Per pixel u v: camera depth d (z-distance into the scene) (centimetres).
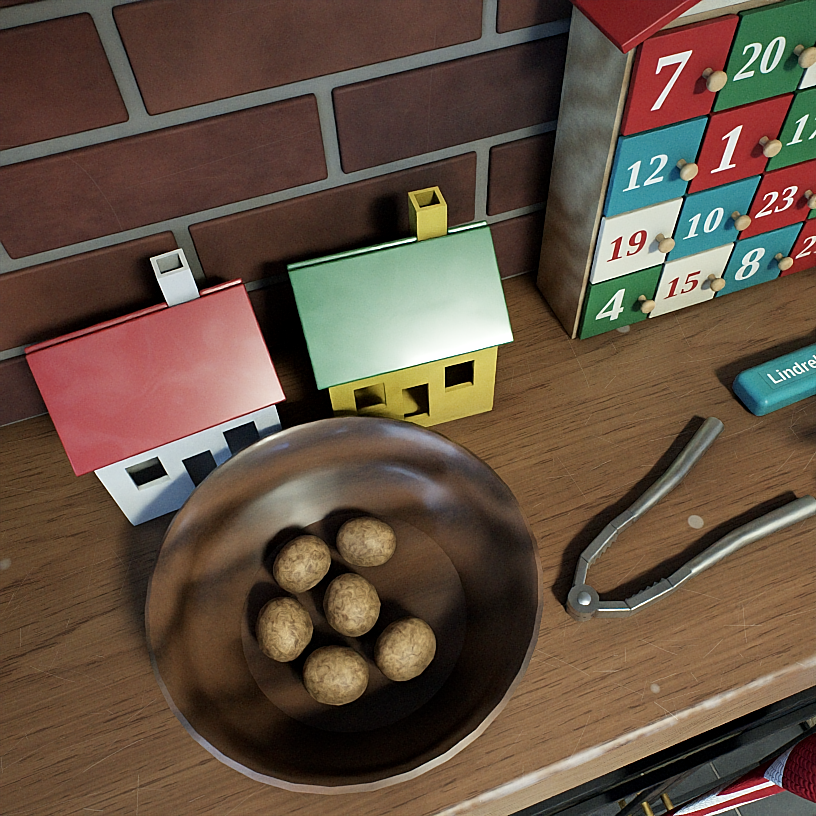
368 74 43.9
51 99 38.5
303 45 40.9
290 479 47.8
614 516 48.9
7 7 35.1
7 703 43.5
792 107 46.0
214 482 44.4
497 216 56.0
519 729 41.6
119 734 42.2
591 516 48.9
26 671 44.5
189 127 42.2
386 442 47.0
